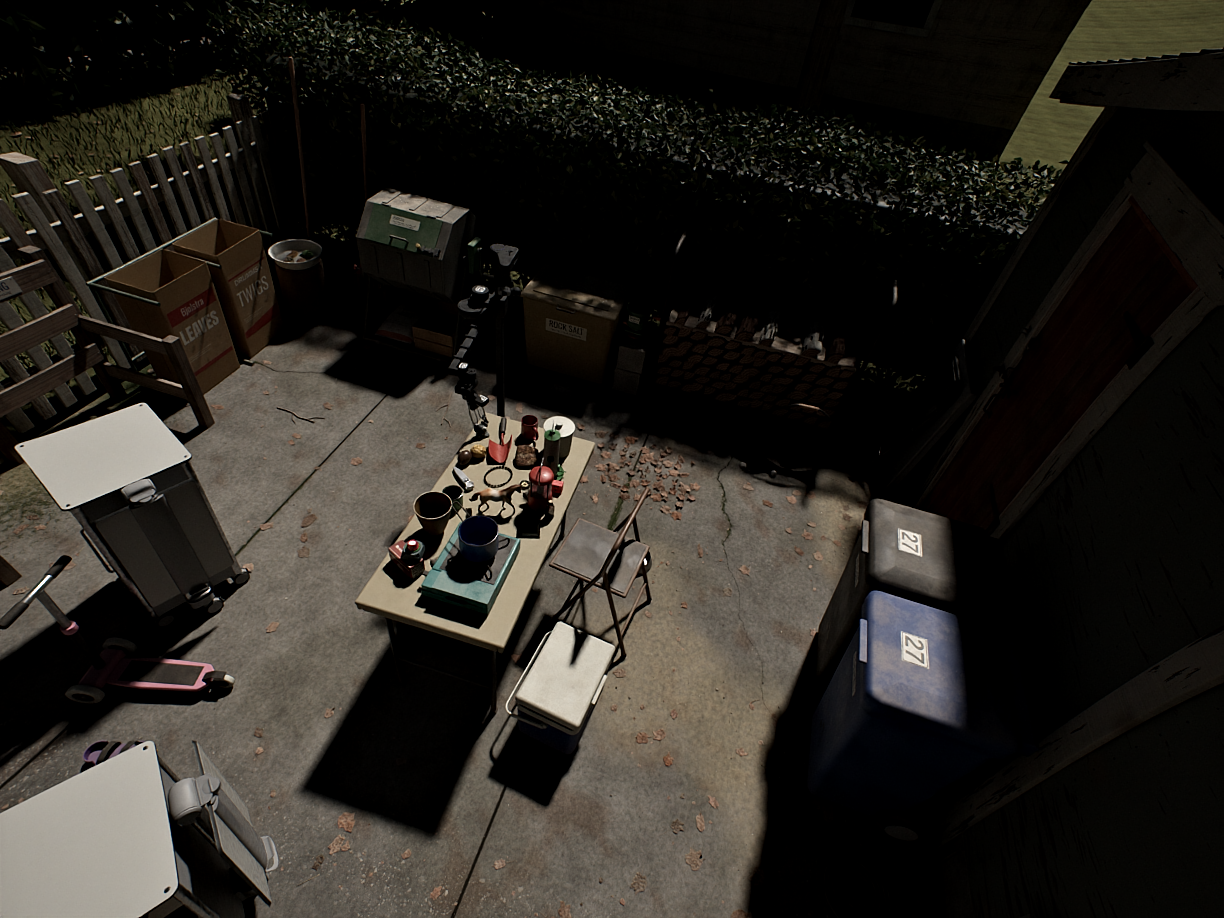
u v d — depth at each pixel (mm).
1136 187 2746
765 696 3168
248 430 4041
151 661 2903
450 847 2579
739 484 4179
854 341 4356
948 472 3811
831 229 4146
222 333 4208
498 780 2768
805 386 4305
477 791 2730
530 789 2757
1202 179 2439
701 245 4536
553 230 4795
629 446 4293
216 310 4105
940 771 2377
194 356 4053
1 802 2589
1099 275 2829
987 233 3990
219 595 3235
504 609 2520
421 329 4661
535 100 4303
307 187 5194
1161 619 1927
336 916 2395
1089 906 1940
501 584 2559
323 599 3278
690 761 2911
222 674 2862
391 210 4254
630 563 3068
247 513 3600
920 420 4029
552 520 2860
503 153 4536
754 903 2561
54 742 2722
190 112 7254
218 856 2226
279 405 4228
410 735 2859
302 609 3228
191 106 7420
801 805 2835
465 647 3173
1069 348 2879
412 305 5030
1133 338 2447
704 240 4507
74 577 3228
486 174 4672
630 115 4313
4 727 2756
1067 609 2345
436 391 4499
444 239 4215
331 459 3946
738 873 2626
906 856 2744
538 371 4789
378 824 2608
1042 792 2209
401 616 2458
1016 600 2690
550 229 4686
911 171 3866
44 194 3557
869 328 4268
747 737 3017
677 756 2920
